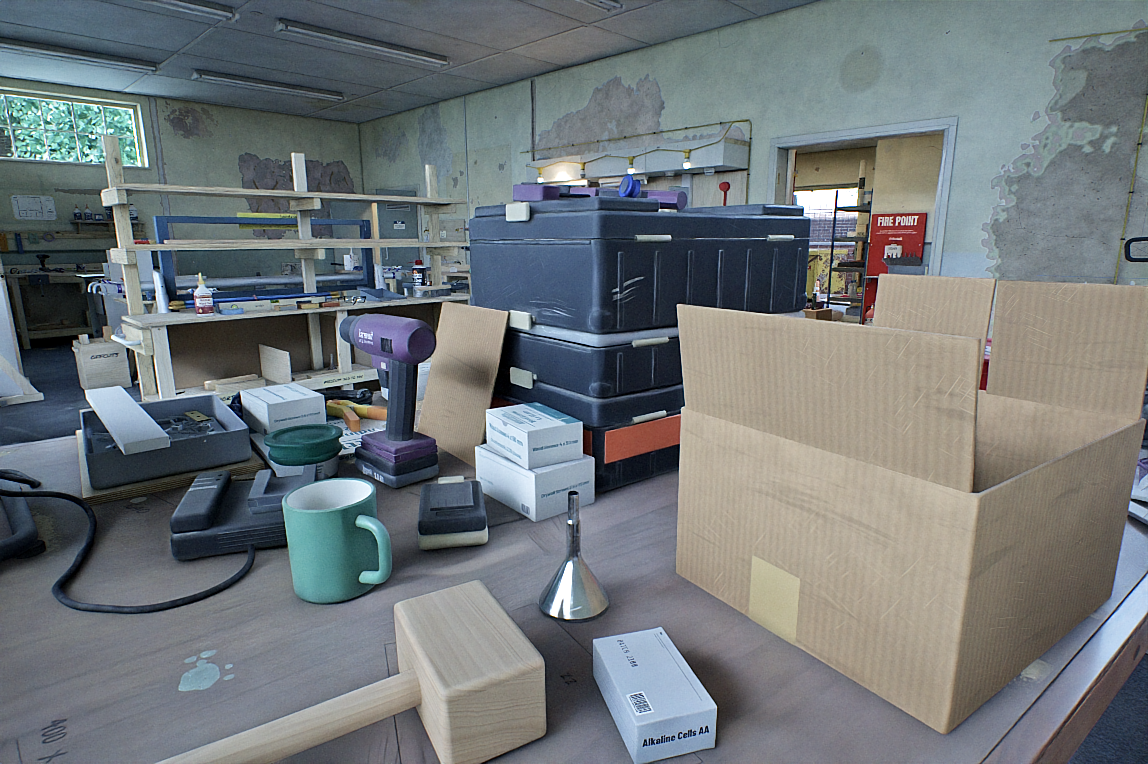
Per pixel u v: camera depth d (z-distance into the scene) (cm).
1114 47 416.1
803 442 48.8
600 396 80.3
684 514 61.1
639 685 42.7
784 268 98.1
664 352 85.4
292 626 54.9
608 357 79.6
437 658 40.8
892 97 511.5
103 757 41.1
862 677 47.1
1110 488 52.7
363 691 41.3
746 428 53.3
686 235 84.2
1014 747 41.4
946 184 493.6
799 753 41.1
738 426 54.0
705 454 57.7
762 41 578.1
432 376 107.1
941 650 41.9
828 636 49.1
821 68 546.0
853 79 529.6
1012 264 473.2
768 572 53.3
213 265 962.0
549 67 742.3
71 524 75.0
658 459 88.3
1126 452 53.4
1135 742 164.9
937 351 38.4
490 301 97.7
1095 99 426.6
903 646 44.0
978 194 481.2
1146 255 421.1
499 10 556.9
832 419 46.0
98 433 98.3
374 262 1117.0
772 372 49.4
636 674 43.7
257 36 624.2
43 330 796.0
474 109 871.6
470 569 64.3
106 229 863.0
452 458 96.9
